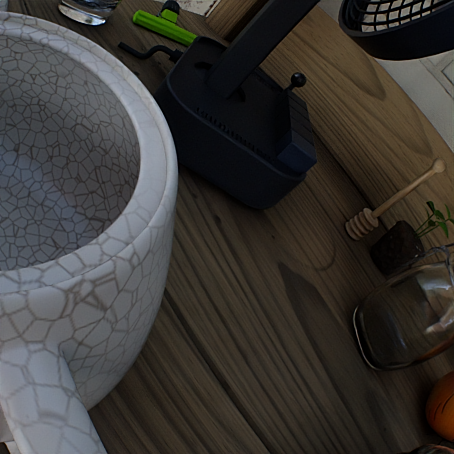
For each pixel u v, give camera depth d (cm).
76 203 14.6
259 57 22.9
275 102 30.4
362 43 20.1
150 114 9.9
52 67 11.1
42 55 10.5
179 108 20.0
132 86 10.2
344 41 38.7
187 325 16.8
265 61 45.6
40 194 14.2
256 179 22.5
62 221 14.2
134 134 11.6
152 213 7.7
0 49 9.8
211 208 22.9
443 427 20.5
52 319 5.2
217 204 23.5
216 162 22.0
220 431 14.0
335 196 36.3
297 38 42.2
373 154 39.6
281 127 26.1
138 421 12.2
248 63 23.2
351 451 17.5
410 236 30.8
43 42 9.2
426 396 25.9
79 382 6.6
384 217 40.1
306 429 16.9
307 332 21.5
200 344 16.6
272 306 21.0
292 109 27.1
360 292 28.4
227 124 22.5
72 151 14.4
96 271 5.8
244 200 23.8
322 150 41.9
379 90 37.6
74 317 5.6
